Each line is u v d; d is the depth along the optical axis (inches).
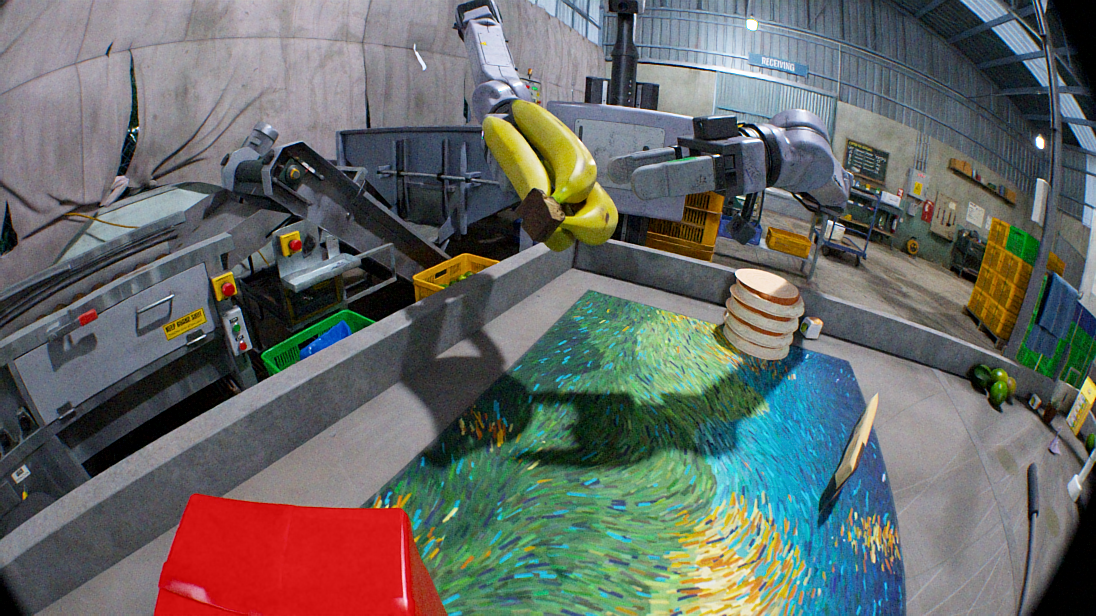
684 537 9.92
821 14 174.89
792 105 216.48
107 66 32.00
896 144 178.37
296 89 82.95
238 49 62.45
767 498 10.88
